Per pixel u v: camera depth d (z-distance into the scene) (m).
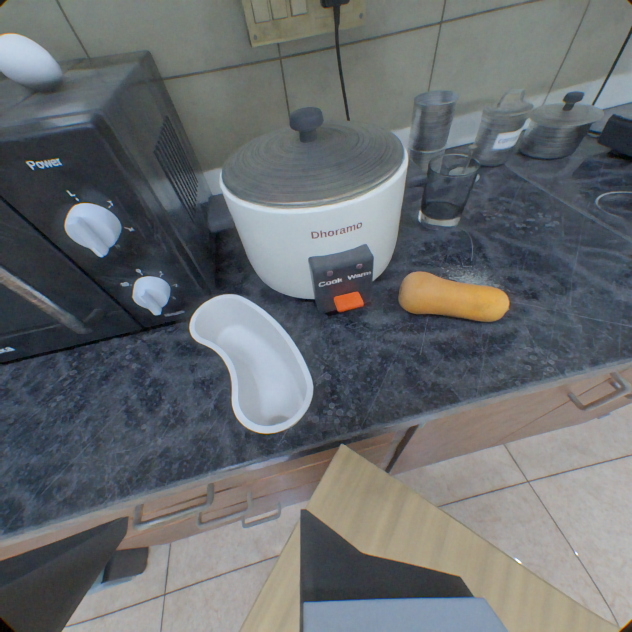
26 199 0.254
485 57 0.569
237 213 0.328
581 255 0.424
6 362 0.415
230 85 0.507
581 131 0.558
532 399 0.487
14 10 0.398
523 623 0.197
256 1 0.420
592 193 0.514
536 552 0.837
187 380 0.363
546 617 0.198
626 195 0.499
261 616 0.211
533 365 0.326
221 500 0.543
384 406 0.315
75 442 0.328
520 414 0.575
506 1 0.515
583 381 0.463
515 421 0.629
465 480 0.957
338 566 0.069
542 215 0.492
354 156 0.307
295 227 0.300
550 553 0.833
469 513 0.903
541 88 0.639
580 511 0.884
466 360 0.339
